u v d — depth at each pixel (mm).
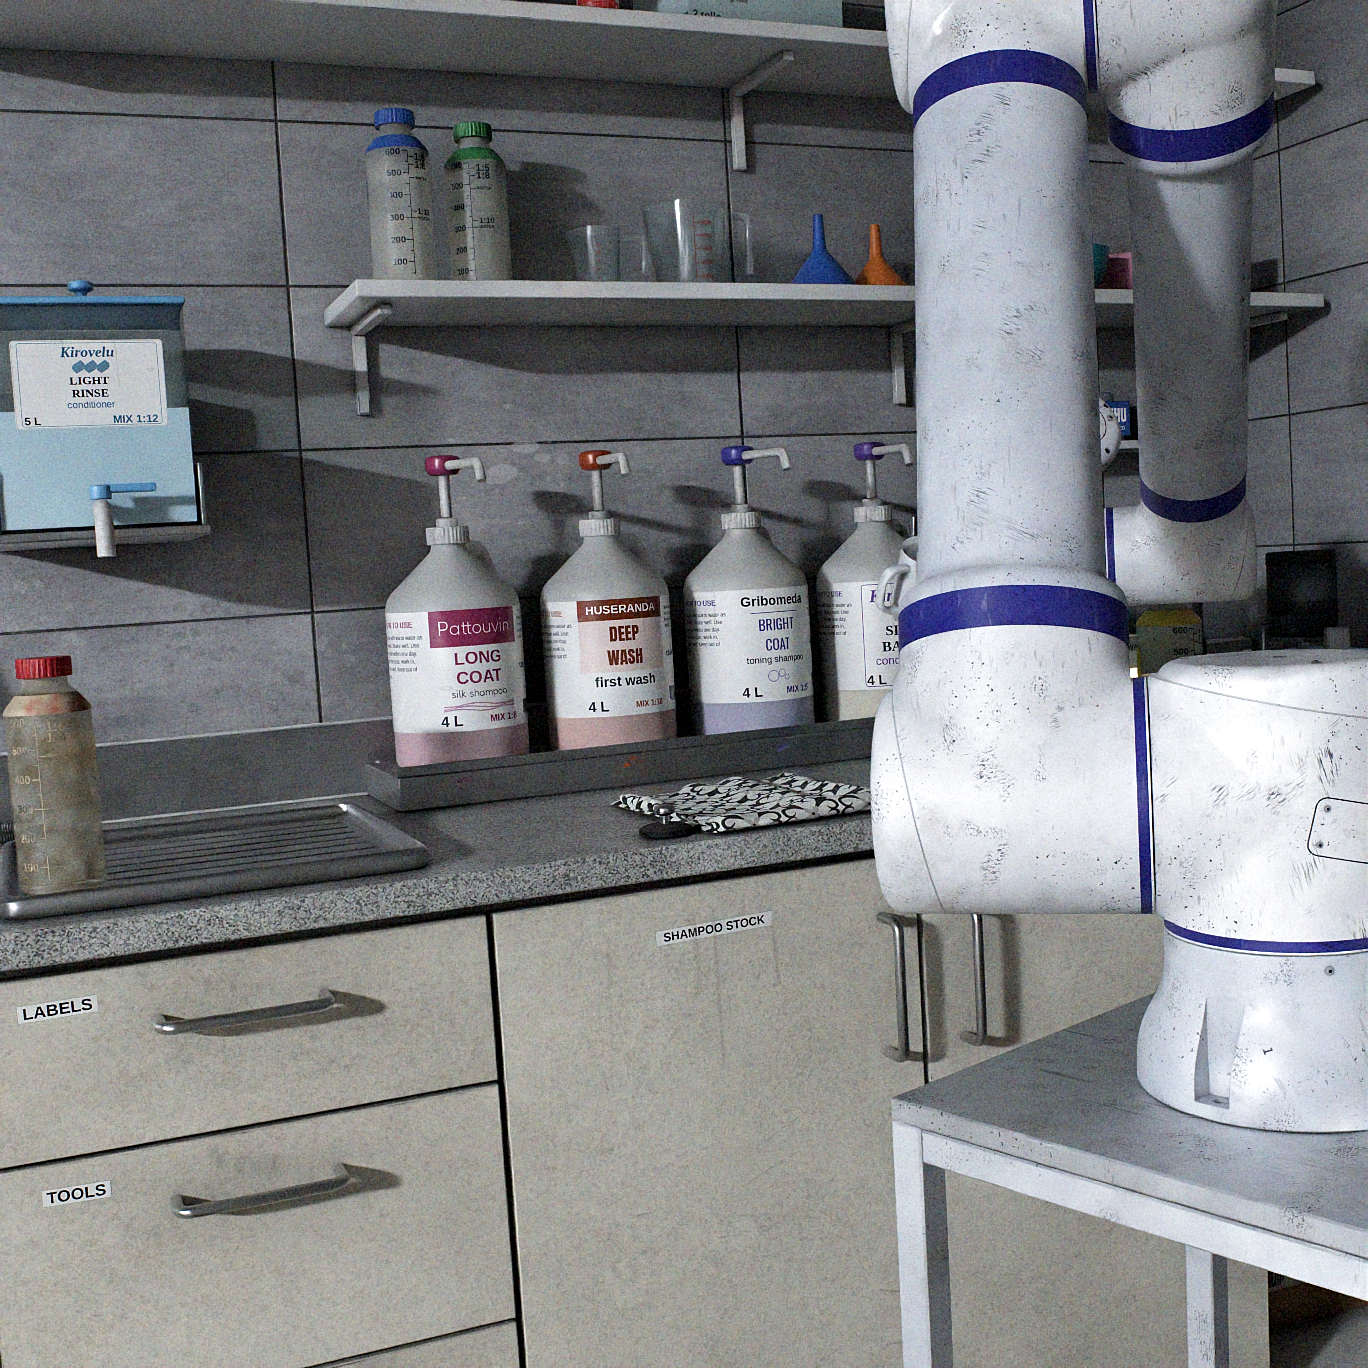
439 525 1878
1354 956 963
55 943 1281
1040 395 1077
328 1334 1403
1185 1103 999
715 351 2150
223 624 1918
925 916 1621
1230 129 1192
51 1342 1312
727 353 2157
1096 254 2162
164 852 1570
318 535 1957
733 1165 1551
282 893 1365
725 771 1950
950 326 1110
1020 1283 1691
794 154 2181
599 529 1938
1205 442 1417
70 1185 1313
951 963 1636
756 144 2158
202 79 1876
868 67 2075
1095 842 994
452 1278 1445
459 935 1432
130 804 1866
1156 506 1496
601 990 1488
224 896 1367
